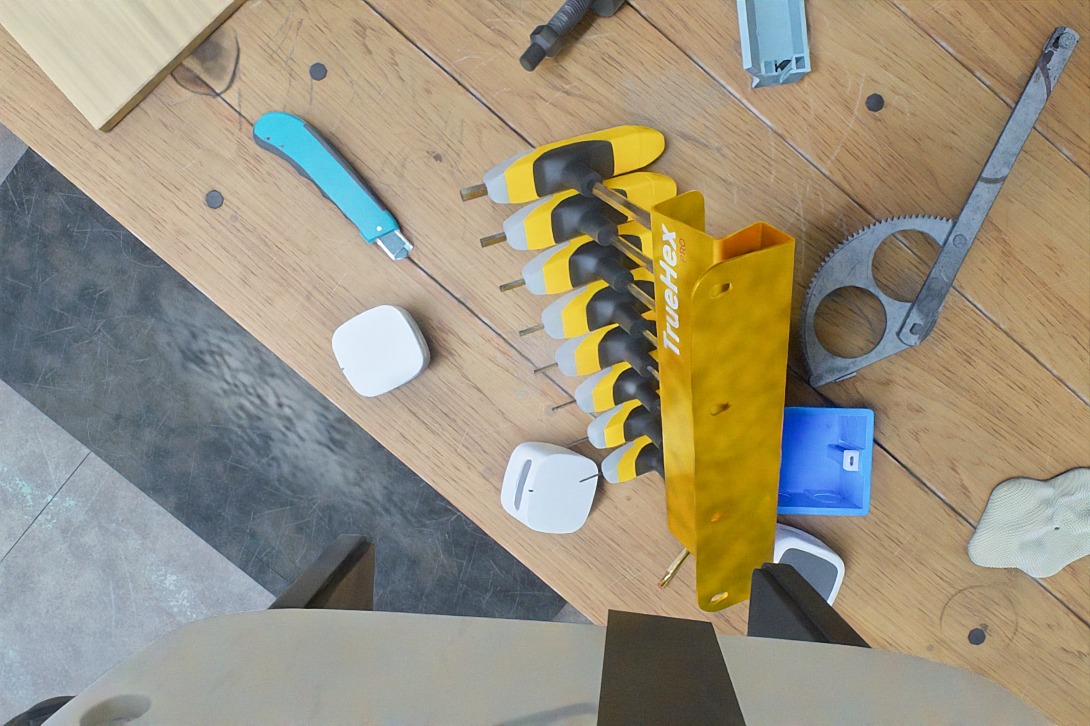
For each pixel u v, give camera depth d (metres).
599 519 0.620
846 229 0.600
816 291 0.587
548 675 0.070
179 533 1.555
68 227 1.513
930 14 0.587
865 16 0.589
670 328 0.435
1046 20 0.586
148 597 1.566
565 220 0.546
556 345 0.611
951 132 0.593
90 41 0.589
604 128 0.599
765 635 0.137
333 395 0.618
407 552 1.543
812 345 0.590
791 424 0.608
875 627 0.621
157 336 1.525
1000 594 0.616
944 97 0.591
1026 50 0.587
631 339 0.553
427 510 1.535
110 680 0.067
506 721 0.061
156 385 1.530
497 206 0.605
